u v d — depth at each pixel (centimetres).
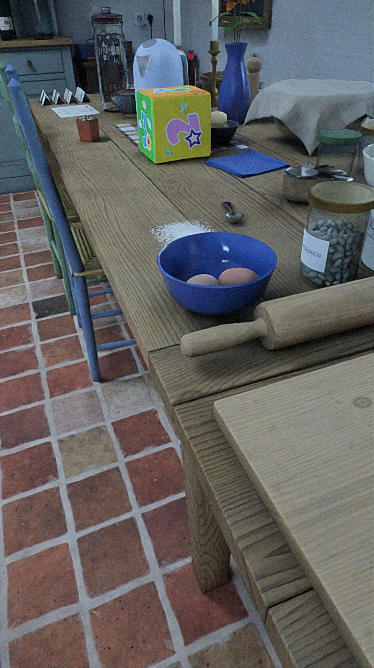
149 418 144.1
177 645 93.1
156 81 121.9
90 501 120.5
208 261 62.1
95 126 129.8
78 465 130.0
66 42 281.2
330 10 189.3
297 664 26.8
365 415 40.0
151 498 120.8
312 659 27.0
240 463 38.5
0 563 107.7
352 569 29.3
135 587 102.5
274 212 83.9
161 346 51.9
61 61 288.1
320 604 29.4
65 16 315.5
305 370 47.9
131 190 95.8
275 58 235.2
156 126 105.2
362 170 103.0
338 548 30.4
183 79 135.4
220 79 175.1
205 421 42.5
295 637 27.9
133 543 110.8
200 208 86.4
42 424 143.1
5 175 314.6
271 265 54.8
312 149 111.3
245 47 133.7
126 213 85.3
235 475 37.6
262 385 46.2
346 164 107.0
